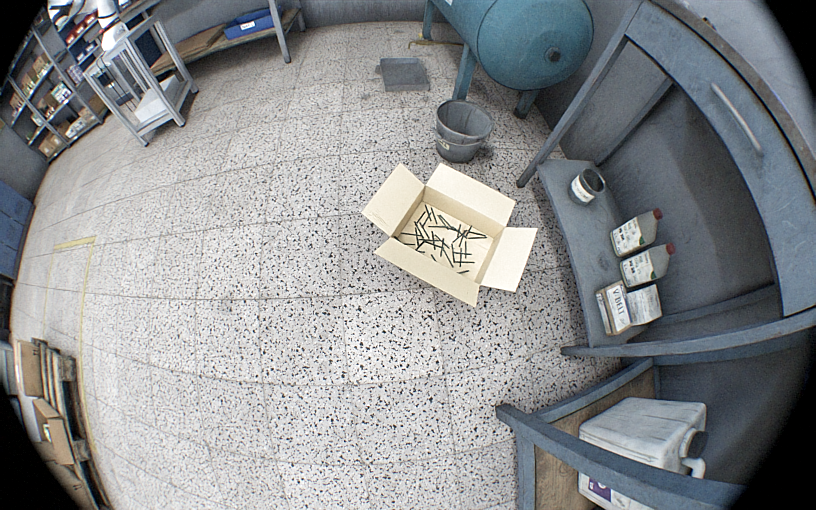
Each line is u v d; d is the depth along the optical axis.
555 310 0.800
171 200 0.893
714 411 0.238
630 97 0.625
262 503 0.438
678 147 0.480
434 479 0.549
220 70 1.361
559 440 0.339
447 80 1.294
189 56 1.092
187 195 0.908
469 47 0.804
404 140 1.068
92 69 0.405
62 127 0.926
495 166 1.040
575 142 1.016
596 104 0.816
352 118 1.114
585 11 0.483
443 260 0.856
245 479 0.476
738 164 0.158
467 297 0.642
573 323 0.780
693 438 0.163
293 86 1.225
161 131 1.092
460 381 0.698
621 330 0.553
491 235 0.891
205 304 0.732
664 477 0.096
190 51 1.063
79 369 0.444
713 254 0.386
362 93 1.200
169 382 0.583
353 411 0.642
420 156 1.035
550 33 0.545
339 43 1.467
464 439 0.615
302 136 1.057
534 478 0.416
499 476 0.548
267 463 0.525
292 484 0.501
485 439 0.614
